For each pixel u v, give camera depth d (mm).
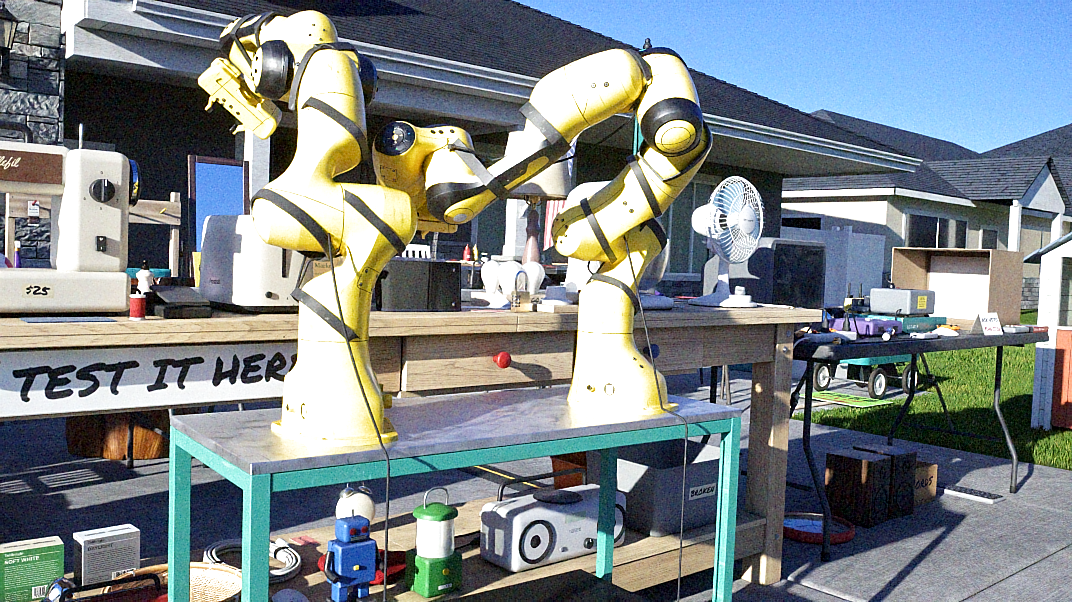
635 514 2555
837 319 3406
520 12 15316
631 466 2555
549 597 1768
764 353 2697
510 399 1770
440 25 11135
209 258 1814
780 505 2783
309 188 1359
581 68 1469
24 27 7432
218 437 1313
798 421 5738
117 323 1441
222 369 1615
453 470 4101
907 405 4424
